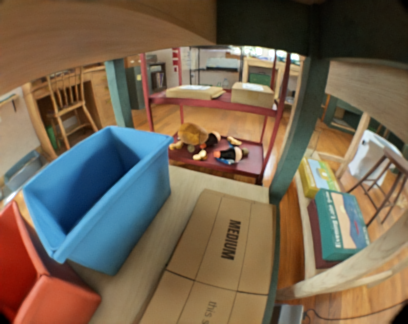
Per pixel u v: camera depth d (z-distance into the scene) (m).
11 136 0.697
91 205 0.460
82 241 0.181
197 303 0.226
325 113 1.865
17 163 0.761
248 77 2.374
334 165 0.978
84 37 0.110
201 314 0.202
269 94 0.540
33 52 0.066
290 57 0.372
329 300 0.239
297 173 0.645
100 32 0.115
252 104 0.588
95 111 1.371
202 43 0.315
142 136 0.462
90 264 0.195
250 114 1.952
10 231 0.130
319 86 0.275
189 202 0.515
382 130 1.220
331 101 1.656
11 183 0.554
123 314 0.187
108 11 0.070
